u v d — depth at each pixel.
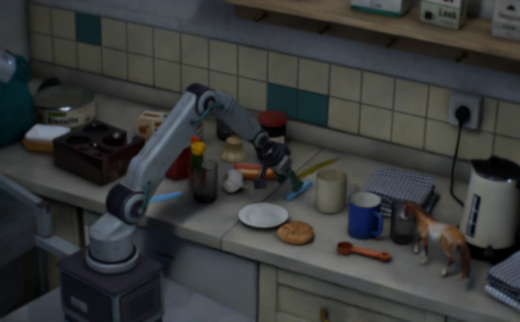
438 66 3.021
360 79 3.146
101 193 3.008
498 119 2.988
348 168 3.168
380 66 3.108
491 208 2.682
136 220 2.560
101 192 3.013
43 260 3.012
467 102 2.972
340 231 2.849
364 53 3.116
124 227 2.548
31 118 3.285
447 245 2.611
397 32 2.817
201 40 3.354
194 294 2.871
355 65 3.145
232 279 2.894
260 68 3.292
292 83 3.260
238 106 2.700
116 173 3.071
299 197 3.008
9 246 2.828
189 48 3.387
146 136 3.302
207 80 3.402
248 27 3.266
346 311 2.743
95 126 3.213
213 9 3.299
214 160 3.198
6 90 3.190
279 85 3.286
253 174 3.080
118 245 2.531
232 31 3.298
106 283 2.514
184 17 3.361
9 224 2.847
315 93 3.237
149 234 2.973
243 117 2.729
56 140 3.107
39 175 3.095
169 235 2.942
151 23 3.429
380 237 2.825
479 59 2.933
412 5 2.977
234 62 3.329
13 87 3.215
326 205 2.918
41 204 2.654
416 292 2.599
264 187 2.865
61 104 3.357
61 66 3.667
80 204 3.007
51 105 3.349
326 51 3.172
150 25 3.433
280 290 2.818
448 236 2.602
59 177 3.087
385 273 2.672
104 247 2.529
